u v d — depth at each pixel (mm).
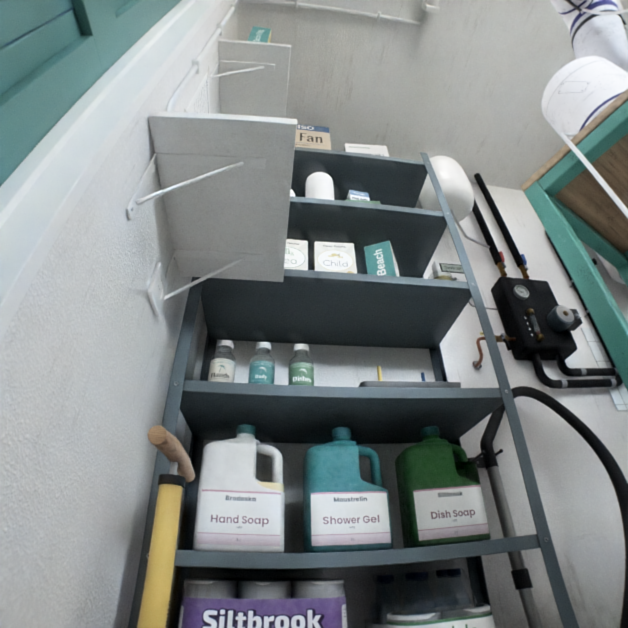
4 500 313
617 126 454
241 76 1223
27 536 345
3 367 312
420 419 992
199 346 1283
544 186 544
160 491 545
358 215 1307
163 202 787
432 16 1450
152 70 634
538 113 1796
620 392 1377
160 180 739
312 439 1091
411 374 1326
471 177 2132
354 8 1428
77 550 443
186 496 975
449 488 803
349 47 1560
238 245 896
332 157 1482
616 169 539
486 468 1063
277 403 872
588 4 915
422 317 1226
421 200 1759
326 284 1083
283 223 847
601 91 588
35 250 348
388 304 1166
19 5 406
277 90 1271
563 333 1402
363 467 1109
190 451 1033
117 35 615
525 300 1482
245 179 751
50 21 461
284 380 1251
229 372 931
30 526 350
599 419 1299
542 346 1350
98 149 462
